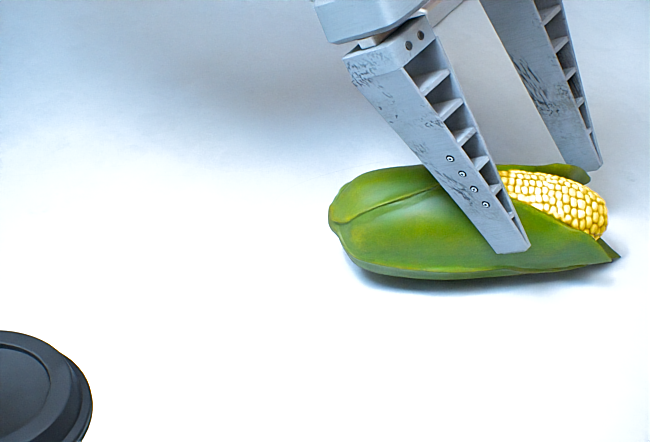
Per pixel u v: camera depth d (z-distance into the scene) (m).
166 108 0.962
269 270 0.830
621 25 1.031
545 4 0.816
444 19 1.043
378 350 0.776
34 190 0.895
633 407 0.739
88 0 1.077
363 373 0.763
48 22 1.054
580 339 0.779
